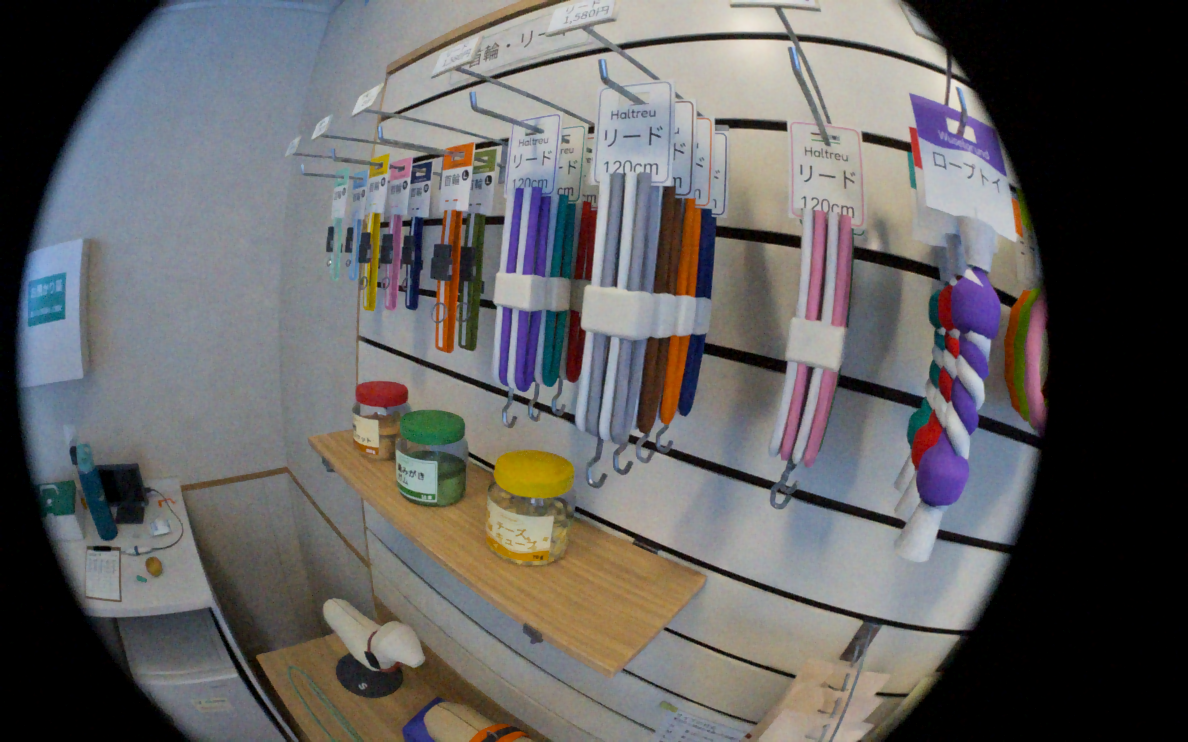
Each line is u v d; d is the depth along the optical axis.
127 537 0.696
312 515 1.207
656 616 0.322
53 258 0.479
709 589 0.379
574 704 0.516
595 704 0.490
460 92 0.557
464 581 0.365
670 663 0.409
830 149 0.216
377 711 0.637
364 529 0.876
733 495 0.363
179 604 0.598
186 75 0.741
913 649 0.203
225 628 0.718
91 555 0.522
